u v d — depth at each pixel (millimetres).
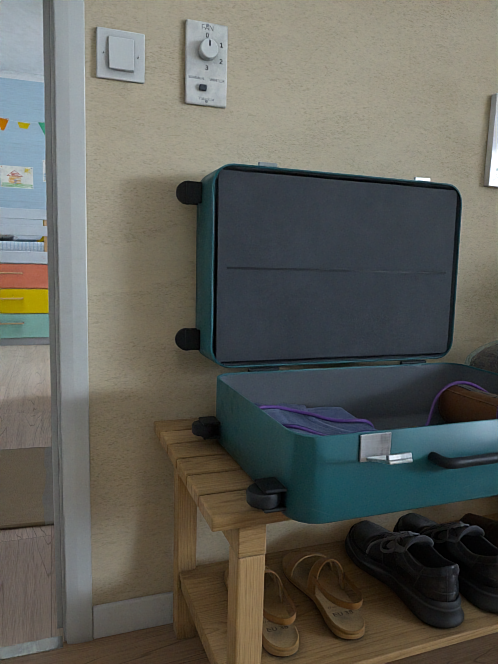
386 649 871
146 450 1085
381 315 1092
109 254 1006
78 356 999
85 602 1072
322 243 1027
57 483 1077
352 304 1066
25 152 5221
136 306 1037
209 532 1159
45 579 1290
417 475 694
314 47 1085
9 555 1387
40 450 2110
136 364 1053
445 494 715
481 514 1428
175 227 1041
